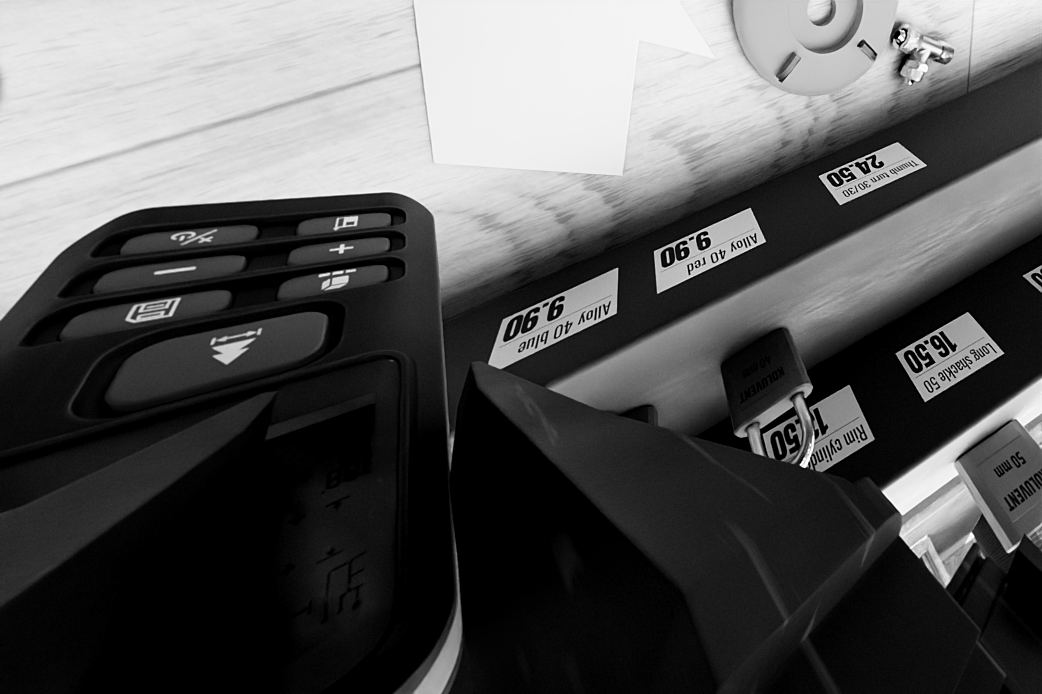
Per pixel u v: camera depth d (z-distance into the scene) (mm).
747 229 188
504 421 53
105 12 98
